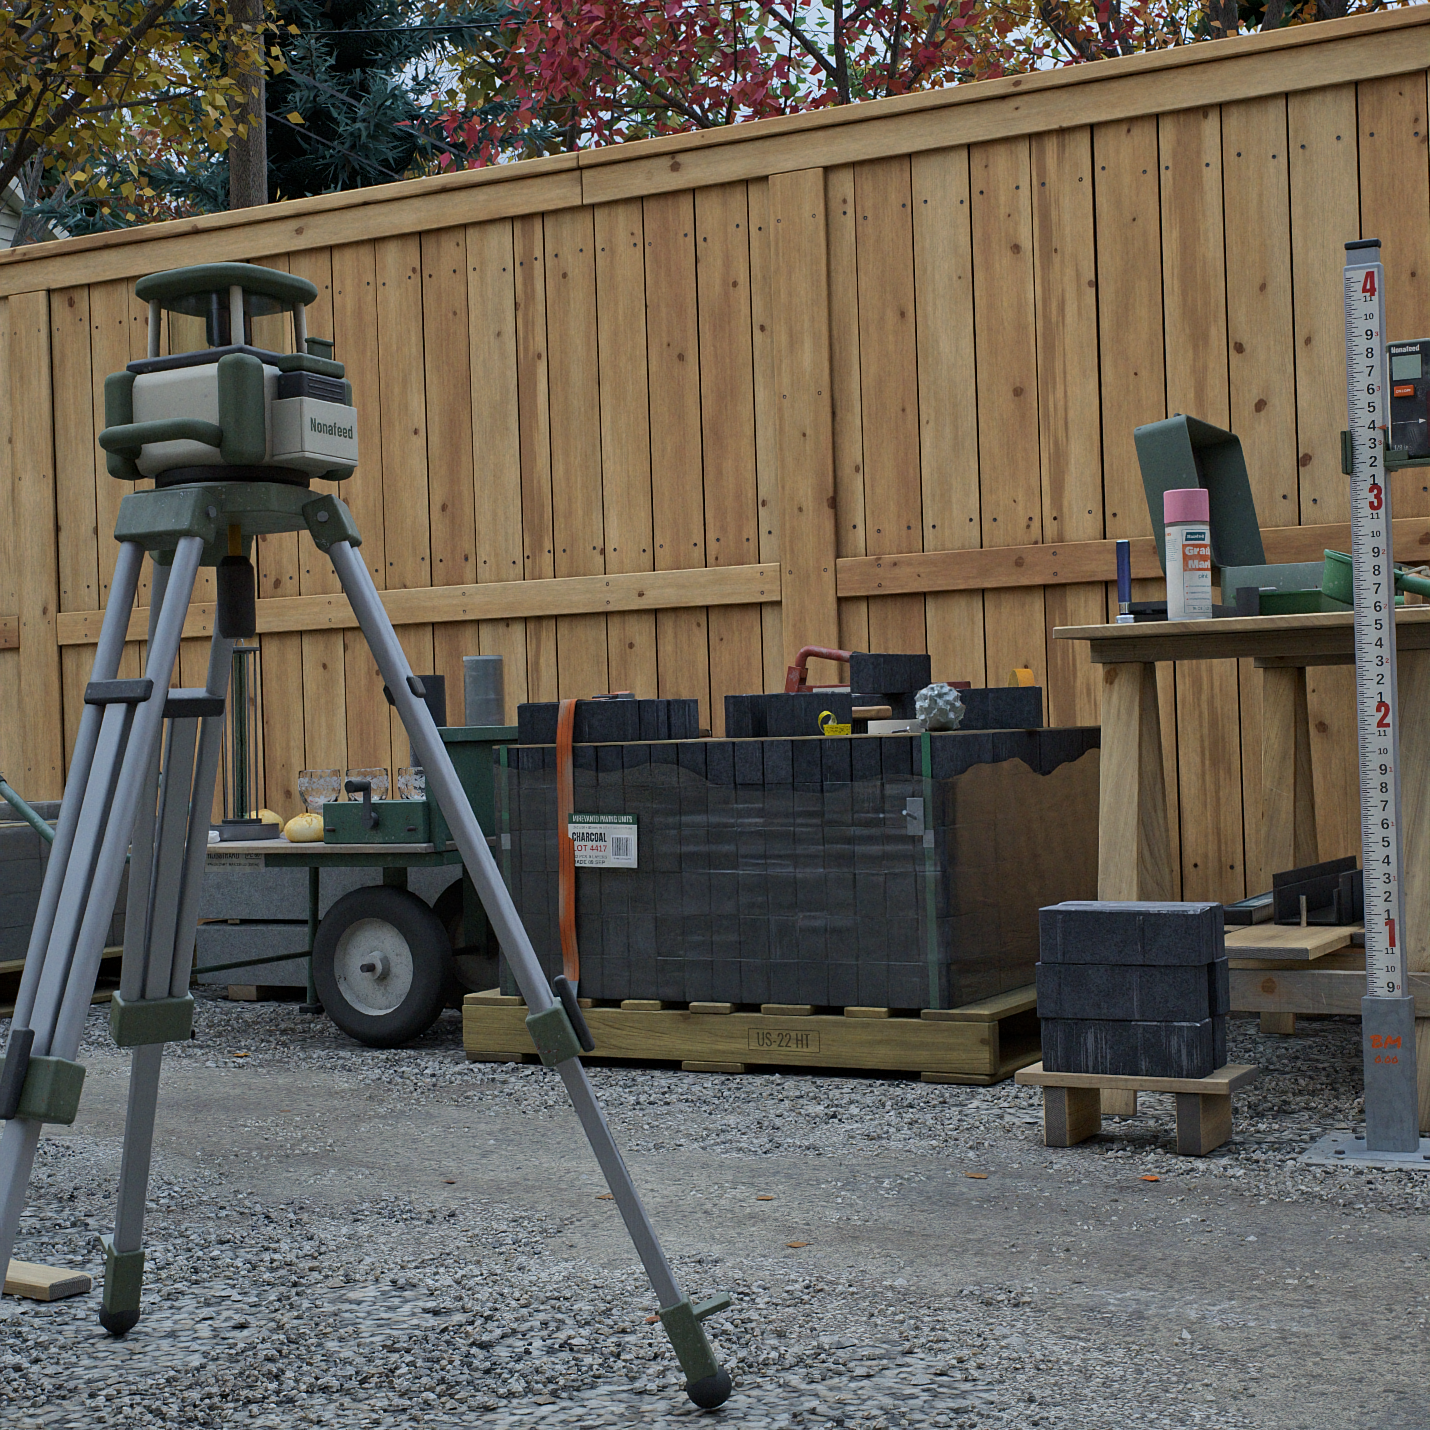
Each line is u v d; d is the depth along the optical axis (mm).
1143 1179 3132
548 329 5694
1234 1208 2917
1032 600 5104
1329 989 3474
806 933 4164
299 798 6077
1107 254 5014
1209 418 4912
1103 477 5036
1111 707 3714
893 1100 3824
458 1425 2126
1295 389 4831
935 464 5210
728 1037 4224
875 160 5271
